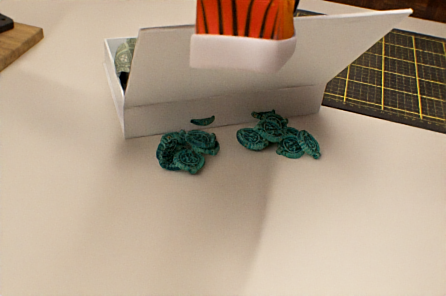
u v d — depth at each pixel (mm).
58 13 775
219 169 518
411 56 771
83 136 539
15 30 680
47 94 596
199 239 440
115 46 646
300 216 475
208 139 535
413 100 664
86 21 763
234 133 570
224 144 552
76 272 400
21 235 424
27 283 387
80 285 391
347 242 454
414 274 432
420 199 511
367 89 676
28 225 434
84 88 614
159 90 488
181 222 454
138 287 394
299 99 590
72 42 705
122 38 642
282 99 581
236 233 450
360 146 574
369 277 425
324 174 528
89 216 449
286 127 566
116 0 837
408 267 438
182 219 457
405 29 859
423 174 544
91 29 743
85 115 570
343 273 426
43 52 675
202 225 453
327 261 434
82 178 487
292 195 497
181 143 527
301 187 508
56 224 437
